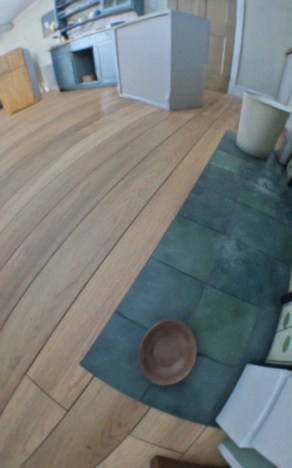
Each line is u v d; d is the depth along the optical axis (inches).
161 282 15.31
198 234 17.97
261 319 12.73
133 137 30.60
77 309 14.17
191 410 8.82
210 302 14.09
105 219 19.61
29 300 14.36
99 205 20.84
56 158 28.18
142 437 7.45
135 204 20.72
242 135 25.86
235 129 34.26
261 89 50.13
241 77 50.65
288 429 2.49
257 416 4.92
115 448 6.56
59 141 32.43
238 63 45.42
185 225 18.63
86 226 19.16
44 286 15.26
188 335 11.75
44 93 101.42
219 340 12.18
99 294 15.00
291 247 16.59
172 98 36.85
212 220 18.92
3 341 11.58
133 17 39.07
